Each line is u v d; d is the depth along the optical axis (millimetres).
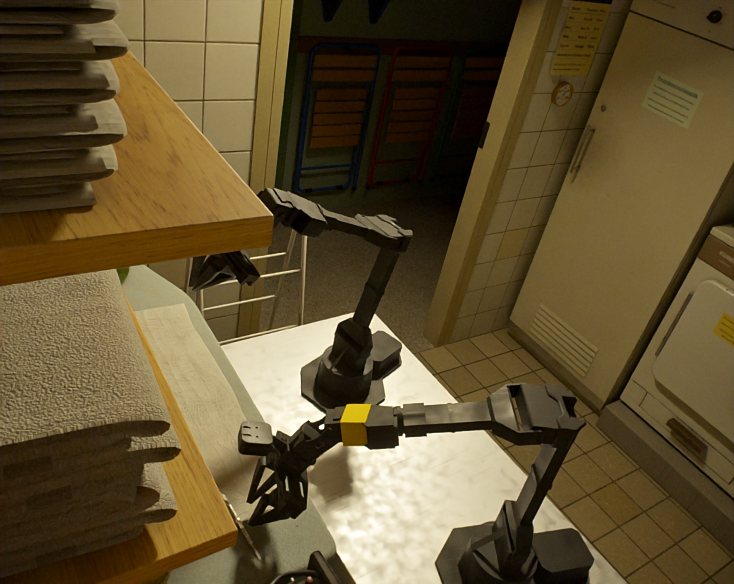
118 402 446
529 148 2487
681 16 2127
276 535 1040
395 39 3444
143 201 363
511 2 3728
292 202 1098
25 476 427
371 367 1501
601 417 2667
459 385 2757
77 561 500
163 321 1419
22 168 322
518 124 2372
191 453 605
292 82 3139
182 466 591
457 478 1381
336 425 954
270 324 2081
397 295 3242
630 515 2338
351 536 1219
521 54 2229
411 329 3025
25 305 507
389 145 3854
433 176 4099
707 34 2065
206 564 979
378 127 3648
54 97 321
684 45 2139
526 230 2793
